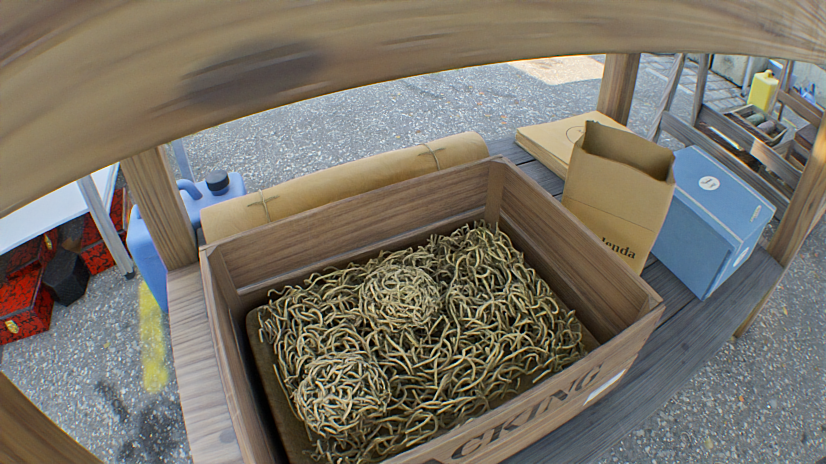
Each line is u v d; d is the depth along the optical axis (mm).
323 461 353
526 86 1796
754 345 757
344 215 502
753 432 595
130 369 751
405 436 367
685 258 594
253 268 484
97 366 744
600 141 558
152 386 728
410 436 351
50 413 625
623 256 535
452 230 605
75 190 873
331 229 506
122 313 865
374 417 353
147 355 784
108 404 678
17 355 719
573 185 526
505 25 62
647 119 1611
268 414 452
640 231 500
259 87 51
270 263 492
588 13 67
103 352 775
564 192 543
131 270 939
